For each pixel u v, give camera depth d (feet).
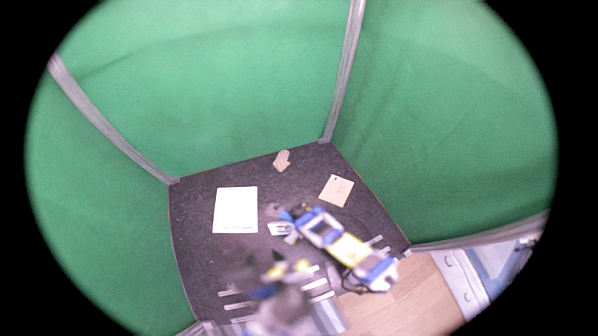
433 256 3.384
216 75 1.625
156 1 0.665
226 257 1.927
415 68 1.211
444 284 2.733
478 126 0.874
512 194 0.650
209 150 2.596
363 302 2.846
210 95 1.800
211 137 2.397
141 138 1.812
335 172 2.991
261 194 2.674
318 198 2.633
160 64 1.217
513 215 0.618
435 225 1.526
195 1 0.835
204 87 1.676
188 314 1.147
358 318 2.496
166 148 2.179
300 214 1.411
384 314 2.467
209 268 1.781
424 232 1.707
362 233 2.196
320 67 2.013
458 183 1.174
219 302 1.428
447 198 1.323
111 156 1.435
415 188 1.769
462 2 0.423
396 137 1.842
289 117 2.651
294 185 2.802
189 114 1.899
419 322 1.995
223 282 1.656
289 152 3.317
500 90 0.591
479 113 0.829
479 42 0.542
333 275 1.694
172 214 2.319
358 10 1.241
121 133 1.580
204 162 2.779
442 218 1.424
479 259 1.976
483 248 1.965
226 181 2.829
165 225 2.060
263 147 3.063
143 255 1.272
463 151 1.074
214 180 2.835
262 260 1.932
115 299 0.530
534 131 0.428
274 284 0.726
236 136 2.588
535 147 0.441
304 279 1.745
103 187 1.170
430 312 2.153
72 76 0.711
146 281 1.030
